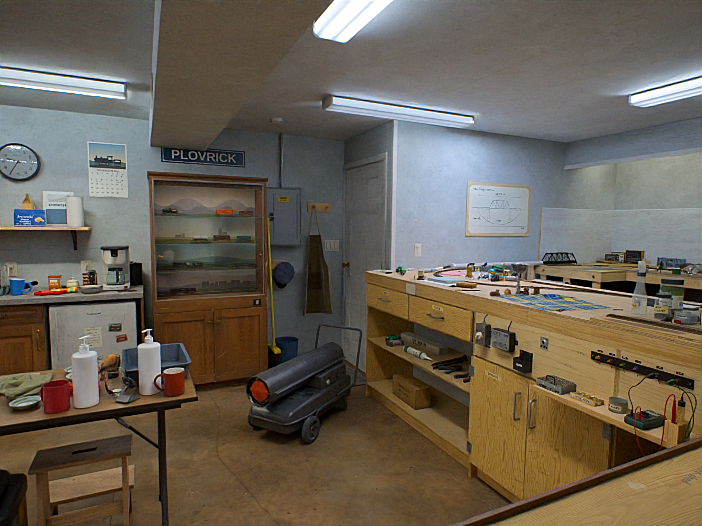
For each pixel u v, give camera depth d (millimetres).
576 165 4364
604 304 2167
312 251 4445
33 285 3215
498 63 2338
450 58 2276
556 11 1769
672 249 4348
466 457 2589
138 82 2722
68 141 3478
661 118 3460
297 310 4434
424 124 3726
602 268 4091
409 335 3506
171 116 2677
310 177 4372
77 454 1824
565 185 4528
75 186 3524
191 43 1590
